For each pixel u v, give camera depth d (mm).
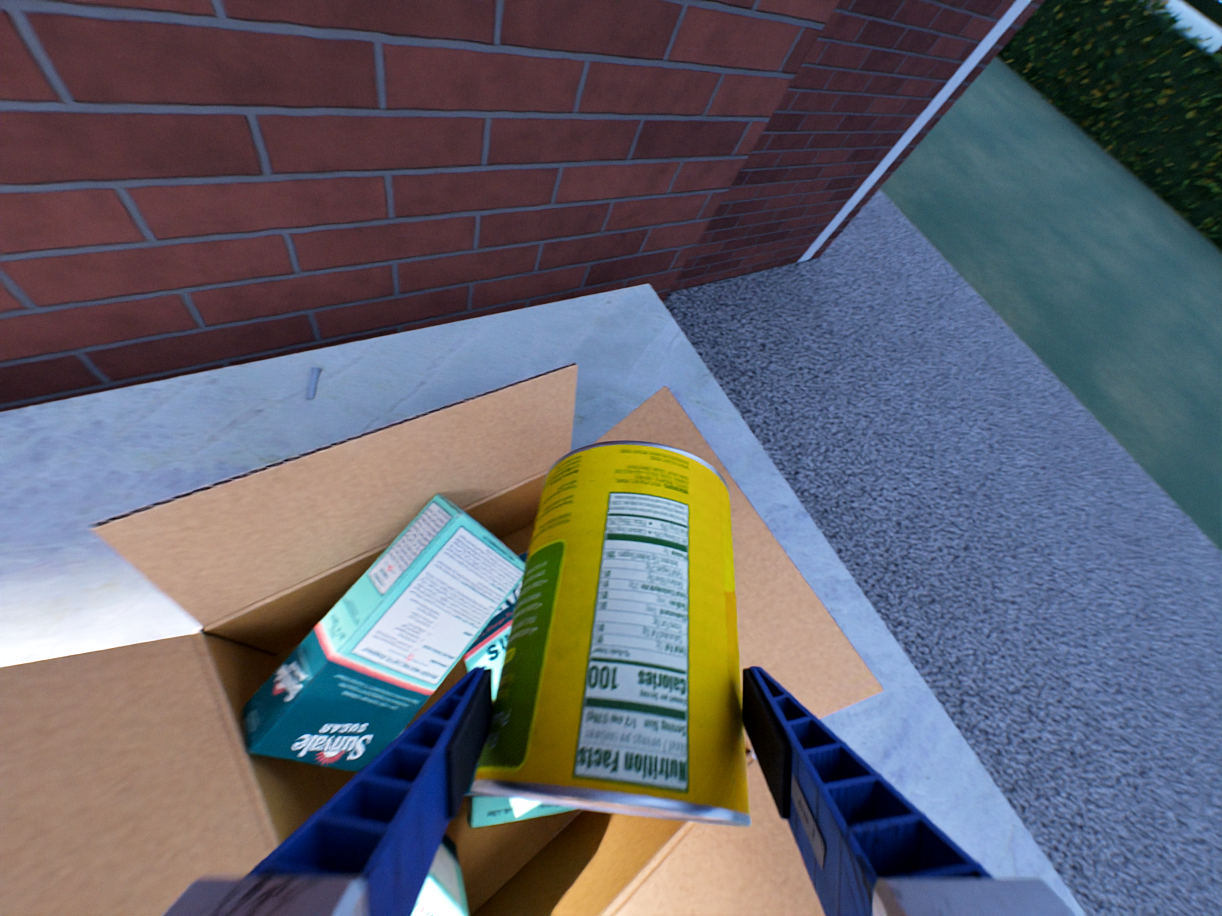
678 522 147
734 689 132
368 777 90
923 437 2153
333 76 412
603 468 159
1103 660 1876
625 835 360
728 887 288
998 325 2927
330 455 267
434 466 323
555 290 842
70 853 184
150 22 332
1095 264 4111
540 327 713
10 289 422
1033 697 1673
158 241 450
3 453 433
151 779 221
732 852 304
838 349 2248
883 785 88
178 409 498
